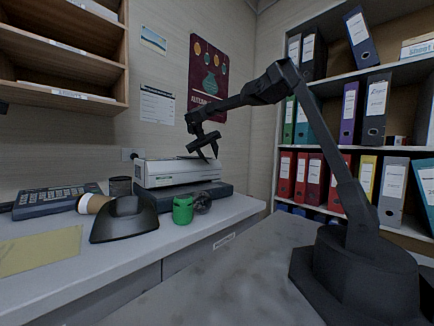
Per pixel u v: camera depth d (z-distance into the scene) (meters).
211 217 0.491
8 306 0.203
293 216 0.539
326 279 0.247
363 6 0.782
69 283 0.241
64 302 0.236
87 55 0.462
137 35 0.808
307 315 0.214
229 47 1.276
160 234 0.386
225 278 0.272
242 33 1.372
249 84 0.336
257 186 1.551
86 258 0.295
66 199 0.499
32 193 0.497
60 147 0.649
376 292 0.201
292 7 1.255
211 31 1.136
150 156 0.910
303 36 0.914
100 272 0.266
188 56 1.024
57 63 0.511
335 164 0.260
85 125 0.698
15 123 0.562
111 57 0.697
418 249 0.805
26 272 0.258
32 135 0.593
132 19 0.786
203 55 1.100
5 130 0.549
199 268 0.292
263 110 1.478
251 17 1.440
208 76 1.146
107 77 0.608
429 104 0.619
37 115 0.597
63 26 0.518
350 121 0.772
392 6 0.773
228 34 1.256
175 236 0.380
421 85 0.749
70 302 0.260
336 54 1.035
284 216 0.536
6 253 0.297
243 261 0.314
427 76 0.722
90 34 0.553
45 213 0.453
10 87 0.381
